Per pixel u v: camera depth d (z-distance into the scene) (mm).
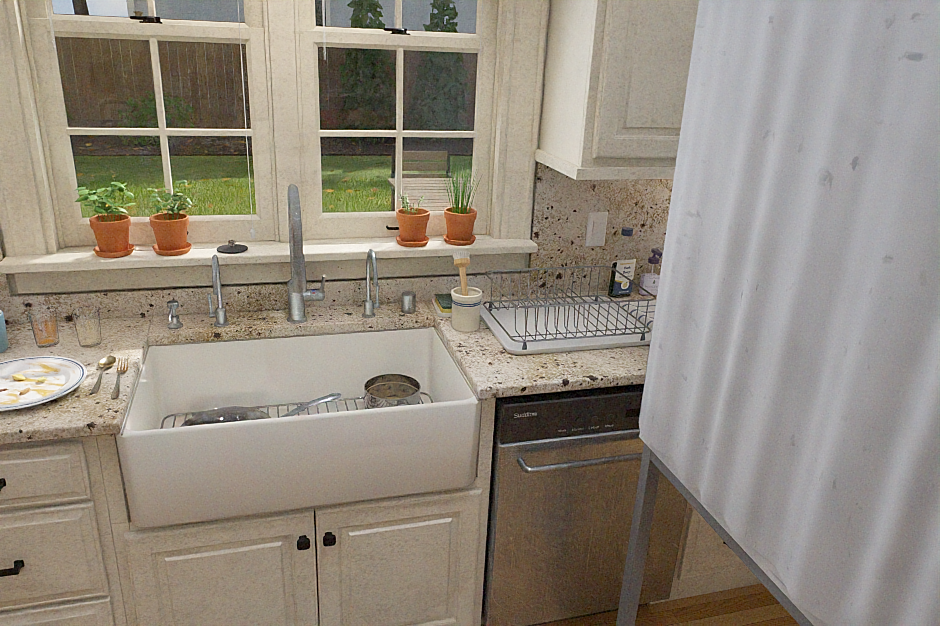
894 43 956
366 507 1815
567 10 1981
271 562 1795
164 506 1635
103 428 1534
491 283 2209
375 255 2140
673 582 2253
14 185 1877
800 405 1171
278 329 2059
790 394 1187
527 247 2267
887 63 968
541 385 1801
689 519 2158
